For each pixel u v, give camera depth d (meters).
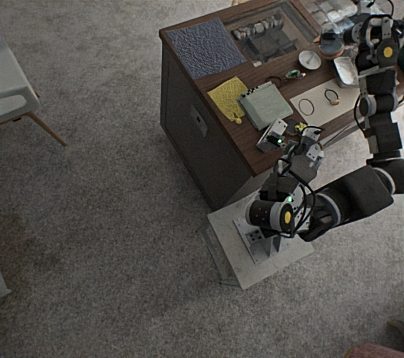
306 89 1.224
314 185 2.088
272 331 1.701
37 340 1.520
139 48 2.300
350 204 0.702
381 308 1.841
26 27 2.215
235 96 1.158
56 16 2.294
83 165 1.894
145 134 2.038
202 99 1.159
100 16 2.358
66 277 1.646
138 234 1.788
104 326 1.587
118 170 1.916
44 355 1.502
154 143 2.024
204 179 1.673
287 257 1.391
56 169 1.859
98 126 2.008
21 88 1.295
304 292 1.808
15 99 1.476
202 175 1.671
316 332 1.734
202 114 1.264
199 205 1.911
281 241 1.404
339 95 1.238
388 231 2.042
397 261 1.971
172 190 1.921
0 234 1.676
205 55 1.211
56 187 1.818
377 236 2.016
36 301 1.583
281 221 0.519
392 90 0.786
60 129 1.960
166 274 1.729
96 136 1.980
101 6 2.397
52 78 2.090
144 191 1.891
